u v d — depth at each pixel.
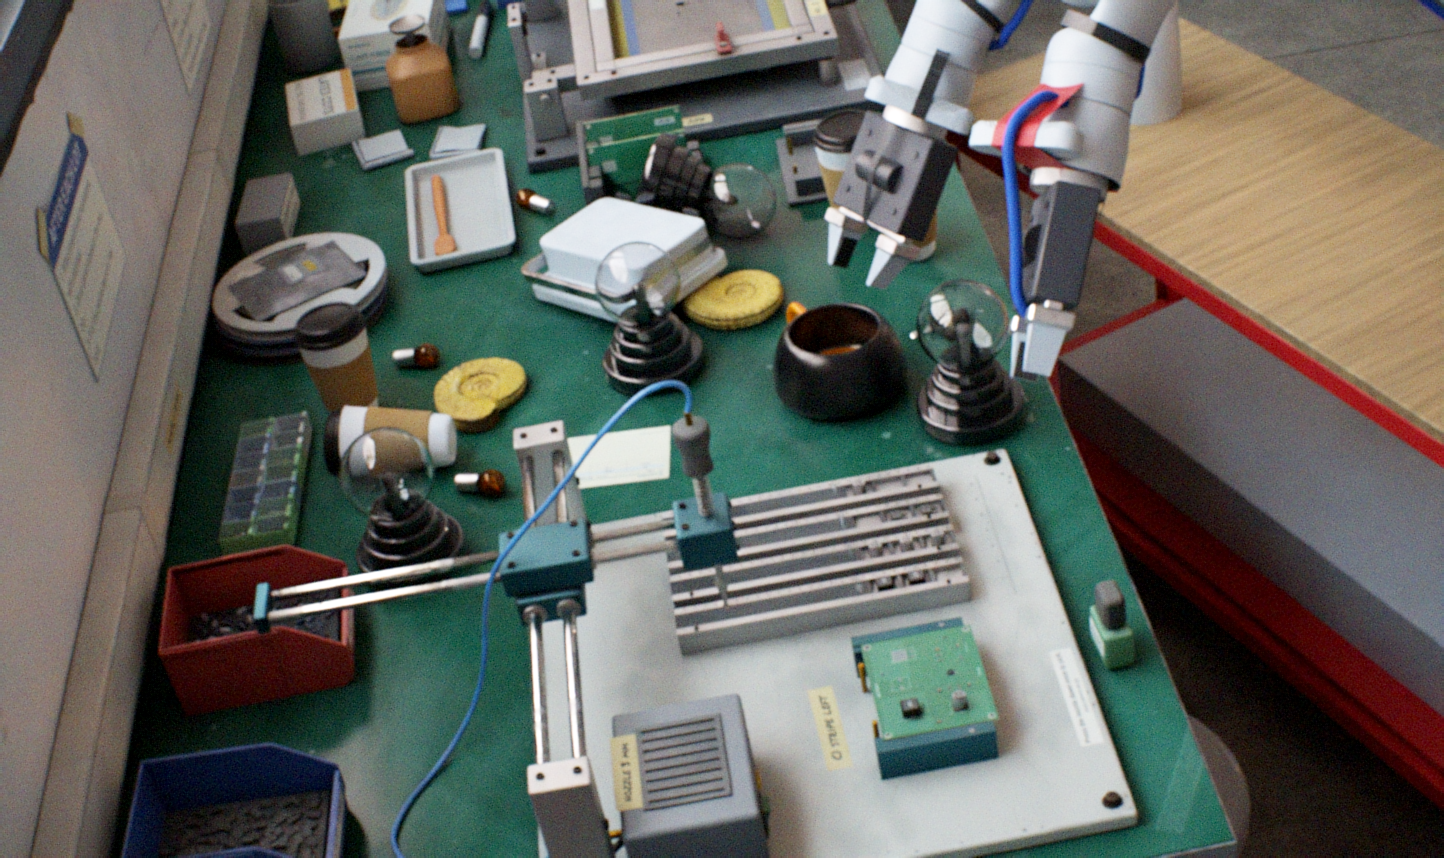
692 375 1.857
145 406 1.793
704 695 1.507
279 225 2.175
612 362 1.874
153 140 2.058
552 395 1.883
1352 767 2.349
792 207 2.090
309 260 2.066
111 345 1.784
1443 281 2.087
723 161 2.193
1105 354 2.672
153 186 2.027
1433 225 2.175
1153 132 2.431
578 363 1.919
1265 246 2.194
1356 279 2.116
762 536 1.614
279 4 2.561
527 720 1.536
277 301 2.019
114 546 1.629
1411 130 3.498
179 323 1.909
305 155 2.370
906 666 1.457
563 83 2.260
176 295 1.946
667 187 2.013
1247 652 2.536
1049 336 1.453
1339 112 2.403
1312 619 2.350
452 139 2.320
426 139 2.351
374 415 1.792
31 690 1.424
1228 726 2.439
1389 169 2.282
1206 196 2.295
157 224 2.017
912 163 1.736
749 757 1.363
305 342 1.836
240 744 1.563
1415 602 2.199
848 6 2.423
